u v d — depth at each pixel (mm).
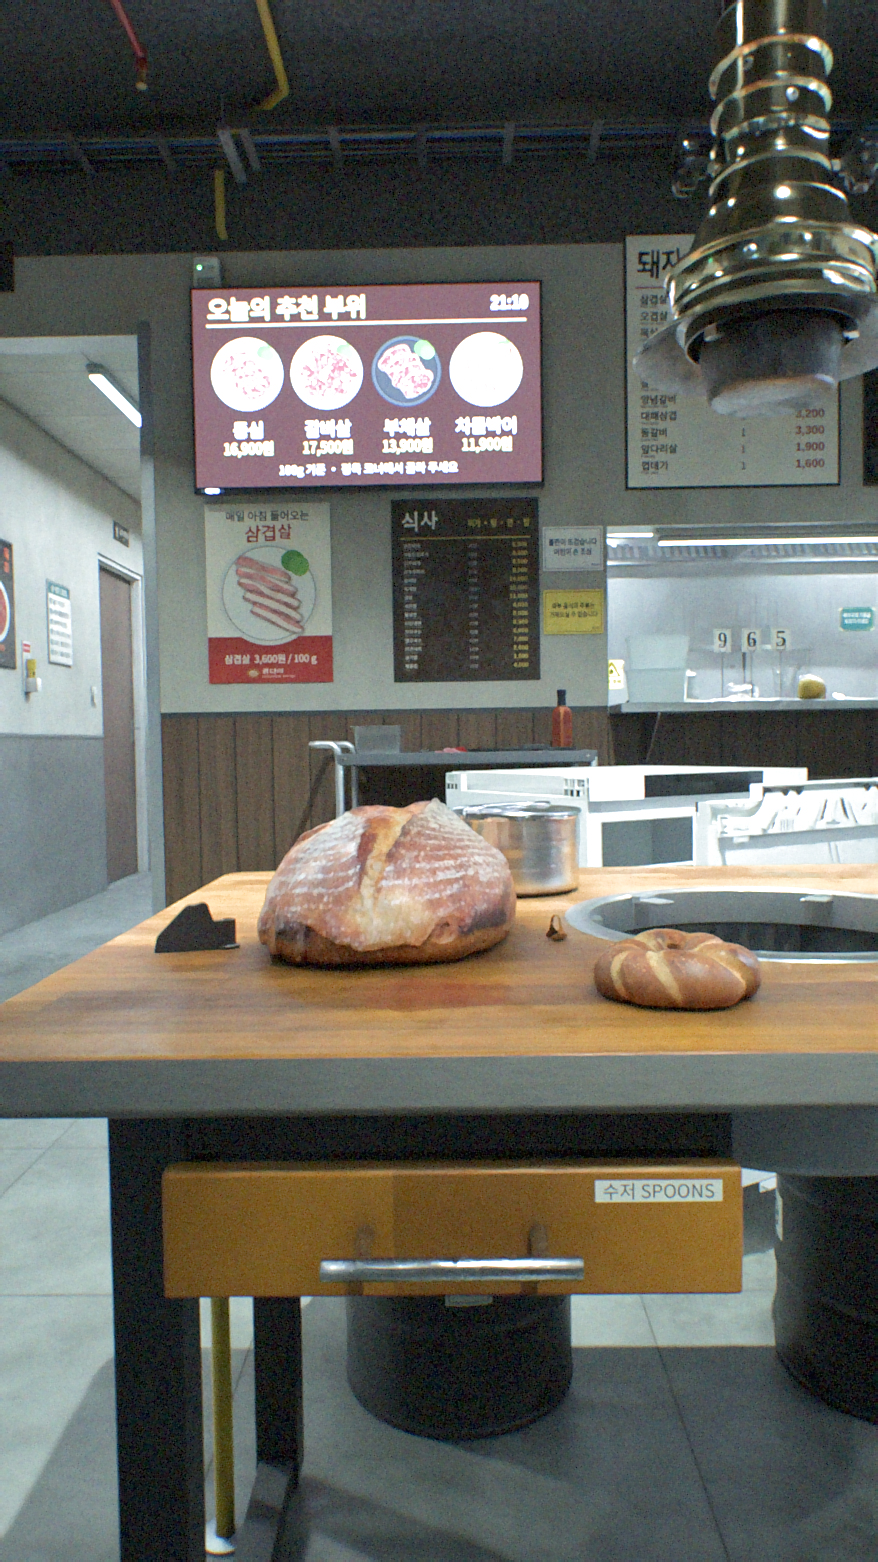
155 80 2887
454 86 2934
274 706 3240
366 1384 1343
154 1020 622
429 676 3226
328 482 3150
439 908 753
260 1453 1180
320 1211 561
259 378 3140
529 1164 566
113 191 3184
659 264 3165
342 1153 679
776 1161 782
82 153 2933
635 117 2810
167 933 826
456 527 3206
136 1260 702
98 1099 550
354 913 742
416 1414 1293
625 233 3163
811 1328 1362
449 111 2817
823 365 873
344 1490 1200
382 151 2971
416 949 747
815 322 861
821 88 875
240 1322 1553
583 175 3161
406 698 3233
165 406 3208
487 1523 1146
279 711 3241
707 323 884
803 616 6290
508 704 3229
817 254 832
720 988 616
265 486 3153
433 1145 581
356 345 3132
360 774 3245
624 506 3199
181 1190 562
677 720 3223
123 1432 707
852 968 732
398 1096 548
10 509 4997
